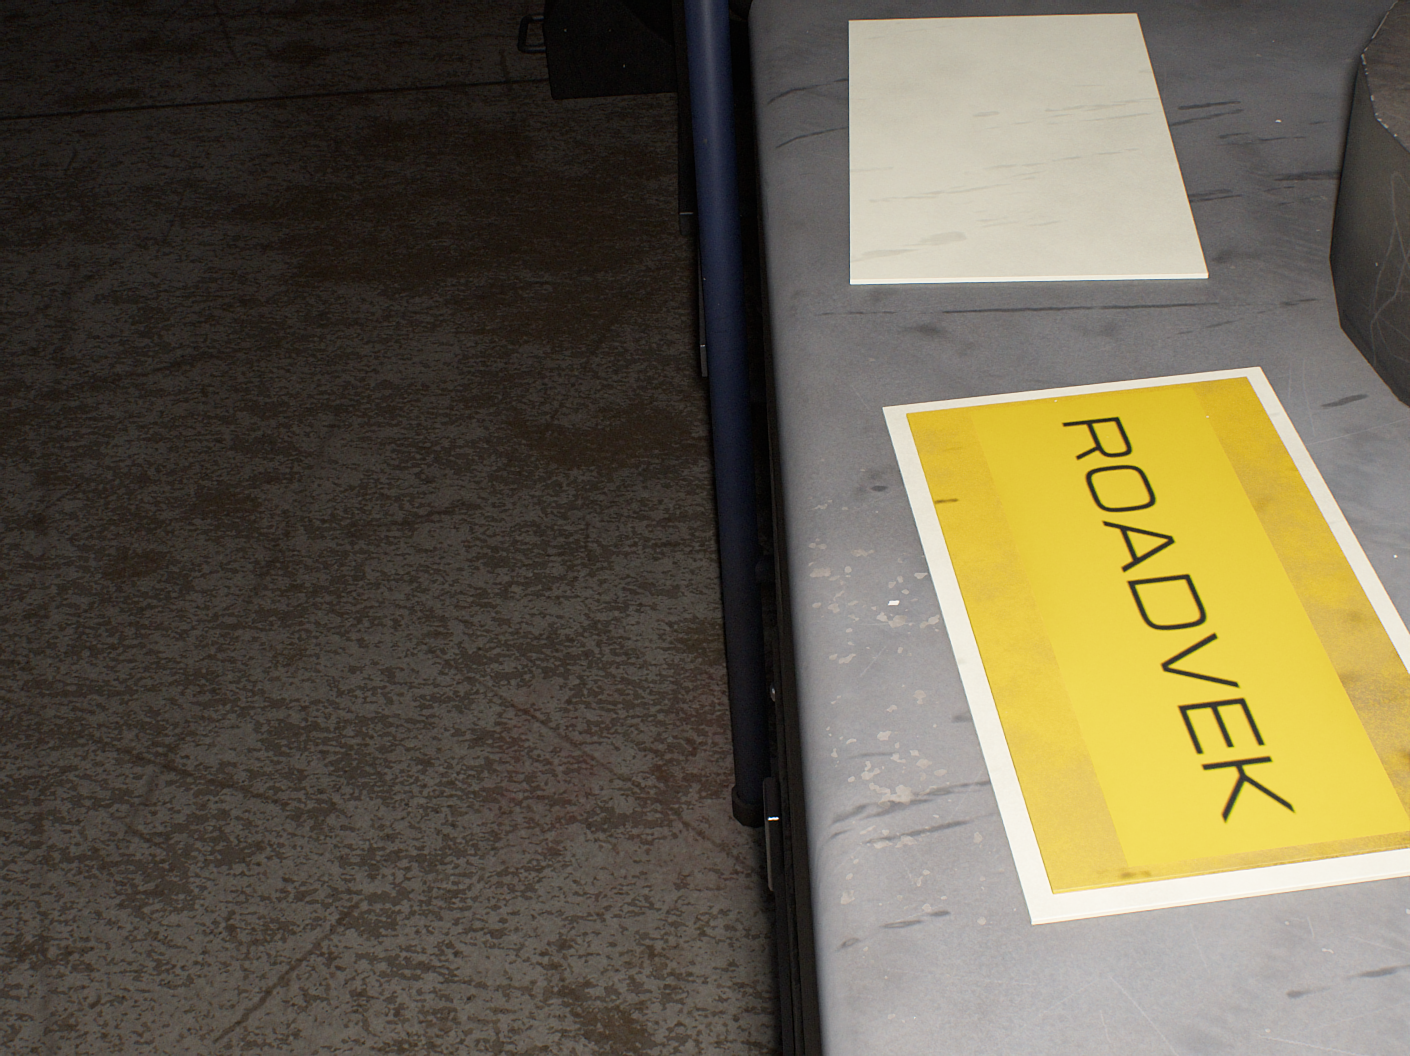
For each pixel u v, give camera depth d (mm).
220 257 2161
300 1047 1336
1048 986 343
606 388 1920
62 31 2663
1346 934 348
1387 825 363
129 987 1384
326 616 1683
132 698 1617
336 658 1641
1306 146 567
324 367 1979
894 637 416
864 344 501
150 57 2577
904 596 425
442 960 1388
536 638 1645
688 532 1741
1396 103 460
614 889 1429
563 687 1597
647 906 1415
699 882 1430
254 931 1418
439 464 1841
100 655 1661
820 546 442
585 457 1836
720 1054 1312
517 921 1411
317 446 1875
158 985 1384
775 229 554
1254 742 381
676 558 1715
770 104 610
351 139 2358
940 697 401
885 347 499
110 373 1996
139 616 1698
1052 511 440
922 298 516
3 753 1576
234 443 1888
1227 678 395
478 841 1473
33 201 2291
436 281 2093
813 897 375
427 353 1987
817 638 420
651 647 1628
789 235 547
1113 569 423
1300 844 360
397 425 1894
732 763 1520
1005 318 506
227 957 1401
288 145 2356
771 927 1393
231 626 1680
